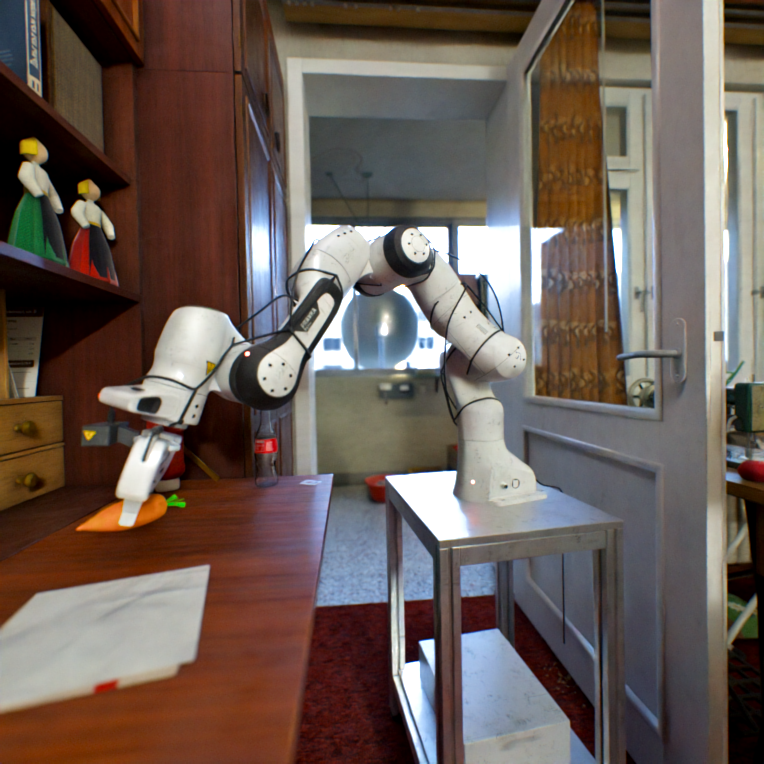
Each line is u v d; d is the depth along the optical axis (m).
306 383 1.679
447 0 1.563
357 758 1.027
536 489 0.945
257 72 1.136
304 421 1.681
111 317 0.922
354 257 0.738
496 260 1.901
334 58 1.679
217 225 0.957
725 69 1.823
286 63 1.664
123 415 0.927
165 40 0.940
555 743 0.838
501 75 1.727
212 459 0.964
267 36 1.303
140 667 0.333
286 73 1.664
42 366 0.911
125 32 0.854
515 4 1.586
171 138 0.945
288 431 1.560
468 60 1.726
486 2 1.575
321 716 1.156
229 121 0.955
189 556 0.544
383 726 1.119
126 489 0.473
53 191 0.736
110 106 0.914
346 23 1.656
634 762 1.001
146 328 0.947
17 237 0.660
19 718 0.287
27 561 0.539
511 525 0.765
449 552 0.714
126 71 0.916
